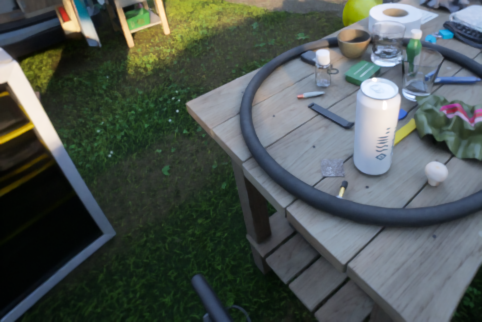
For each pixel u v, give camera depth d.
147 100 2.116
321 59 0.765
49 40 2.369
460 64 0.844
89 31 1.866
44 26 2.335
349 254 0.455
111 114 2.042
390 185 0.549
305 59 0.904
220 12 3.414
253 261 1.210
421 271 0.422
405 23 0.958
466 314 1.008
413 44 0.766
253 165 0.611
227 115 0.742
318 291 0.906
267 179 0.581
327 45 0.964
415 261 0.435
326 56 0.763
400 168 0.578
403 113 0.689
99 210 1.223
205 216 1.392
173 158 1.697
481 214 0.483
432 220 0.466
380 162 0.546
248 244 1.271
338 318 0.838
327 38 0.970
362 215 0.482
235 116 0.737
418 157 0.595
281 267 0.977
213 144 1.762
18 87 0.895
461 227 0.469
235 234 1.312
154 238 1.312
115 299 1.112
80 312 1.100
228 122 0.721
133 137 1.858
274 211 1.390
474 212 0.477
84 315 1.091
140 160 1.701
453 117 0.611
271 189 0.563
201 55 2.637
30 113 0.939
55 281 1.163
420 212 0.472
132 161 1.698
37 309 1.135
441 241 0.455
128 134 1.882
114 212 1.429
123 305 1.094
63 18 2.044
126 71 2.511
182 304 1.083
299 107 0.746
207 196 1.480
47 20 2.379
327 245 0.470
